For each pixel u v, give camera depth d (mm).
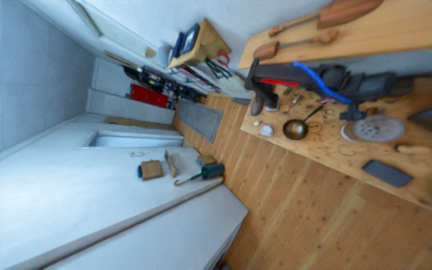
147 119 3398
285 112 616
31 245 478
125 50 1266
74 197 741
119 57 1643
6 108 798
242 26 406
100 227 643
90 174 962
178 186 1236
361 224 705
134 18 572
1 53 700
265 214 1206
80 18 746
